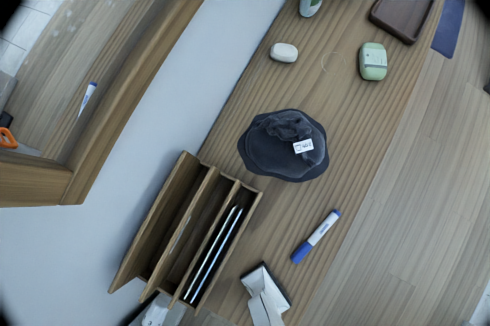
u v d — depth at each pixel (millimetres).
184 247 493
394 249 1286
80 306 345
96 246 313
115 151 256
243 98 530
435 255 1277
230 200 416
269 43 540
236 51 442
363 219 1304
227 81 482
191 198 501
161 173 405
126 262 357
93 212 271
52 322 281
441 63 1375
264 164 484
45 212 197
